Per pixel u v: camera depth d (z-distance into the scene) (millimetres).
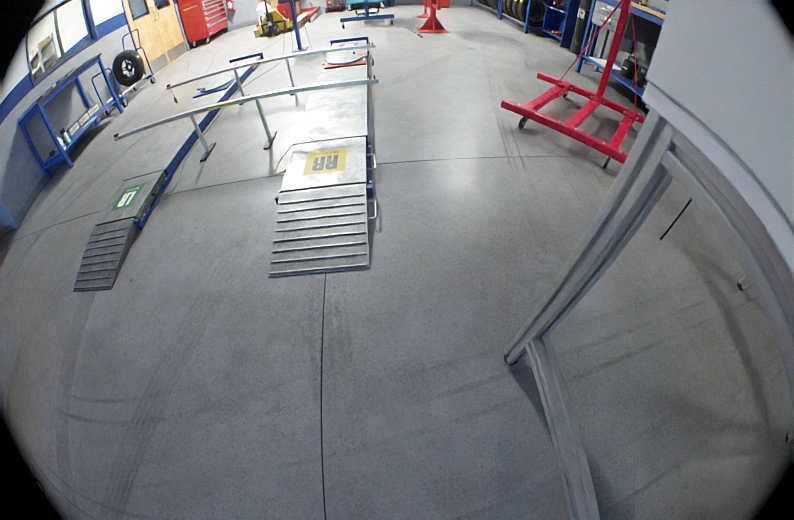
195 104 2018
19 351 672
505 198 1277
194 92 2443
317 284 1013
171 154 1513
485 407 754
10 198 1177
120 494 479
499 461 658
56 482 353
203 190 1369
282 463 652
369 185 1248
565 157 1497
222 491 579
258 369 819
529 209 1234
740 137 143
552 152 1523
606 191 1323
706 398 668
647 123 265
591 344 850
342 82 1423
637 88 1902
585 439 669
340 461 666
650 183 286
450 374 817
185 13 3791
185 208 1288
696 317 869
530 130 1670
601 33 2675
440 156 1477
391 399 775
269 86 2255
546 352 633
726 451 521
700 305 899
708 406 648
